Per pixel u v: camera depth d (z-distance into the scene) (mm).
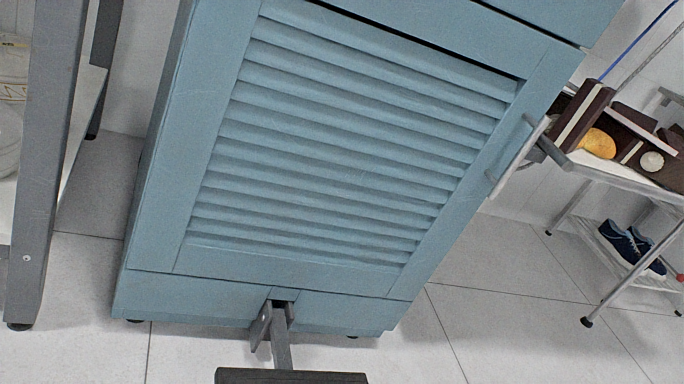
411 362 985
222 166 622
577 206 1770
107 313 796
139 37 1076
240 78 557
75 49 501
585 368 1208
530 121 663
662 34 1399
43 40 489
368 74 592
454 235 798
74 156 778
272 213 686
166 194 623
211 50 527
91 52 1011
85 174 1033
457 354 1059
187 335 824
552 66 643
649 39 1399
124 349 759
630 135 889
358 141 651
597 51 1382
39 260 646
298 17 533
